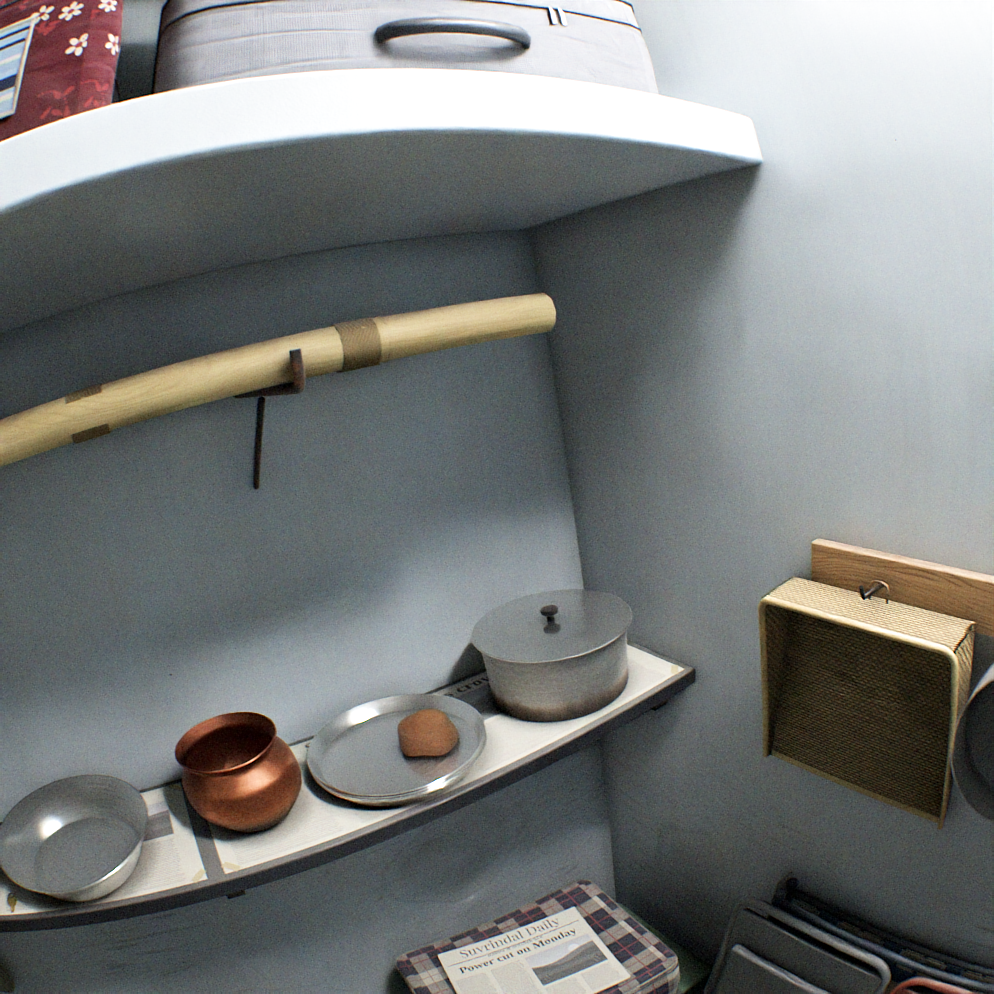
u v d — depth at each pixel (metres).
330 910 1.122
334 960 1.137
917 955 0.612
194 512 0.931
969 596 0.588
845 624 0.679
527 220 1.044
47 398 0.780
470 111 0.491
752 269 0.780
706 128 0.636
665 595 1.119
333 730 1.035
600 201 0.934
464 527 1.176
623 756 1.363
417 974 1.094
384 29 0.499
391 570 1.115
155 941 0.913
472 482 1.173
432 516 1.142
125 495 0.869
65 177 0.333
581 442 1.214
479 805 1.276
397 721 1.060
